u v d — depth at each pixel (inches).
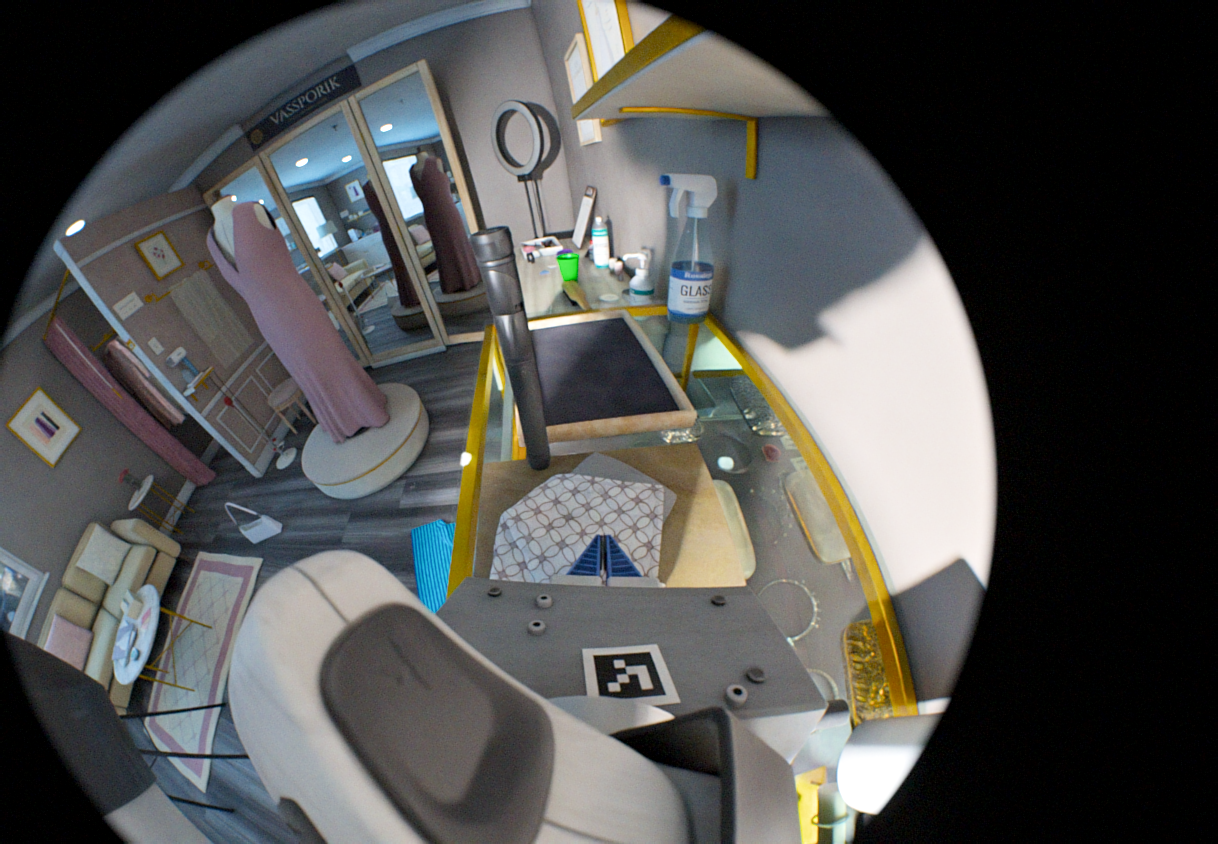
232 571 67.76
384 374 104.56
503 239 6.49
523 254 53.32
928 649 3.96
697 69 3.04
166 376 55.97
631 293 27.79
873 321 6.07
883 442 6.84
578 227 49.73
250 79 23.76
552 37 23.25
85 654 40.53
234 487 91.54
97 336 56.52
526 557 10.86
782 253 9.91
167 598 69.32
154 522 83.43
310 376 58.68
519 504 12.12
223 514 84.42
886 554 6.76
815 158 5.01
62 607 40.05
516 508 11.93
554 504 11.83
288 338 51.11
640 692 2.78
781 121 5.28
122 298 39.78
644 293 26.71
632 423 13.30
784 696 2.09
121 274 37.65
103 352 56.29
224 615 60.01
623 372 15.92
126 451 73.11
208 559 73.29
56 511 46.31
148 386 70.51
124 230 34.16
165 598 69.59
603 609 4.45
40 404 39.68
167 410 79.95
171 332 55.54
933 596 4.24
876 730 3.56
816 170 5.34
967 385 2.78
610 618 4.20
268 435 88.98
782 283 10.80
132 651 38.02
